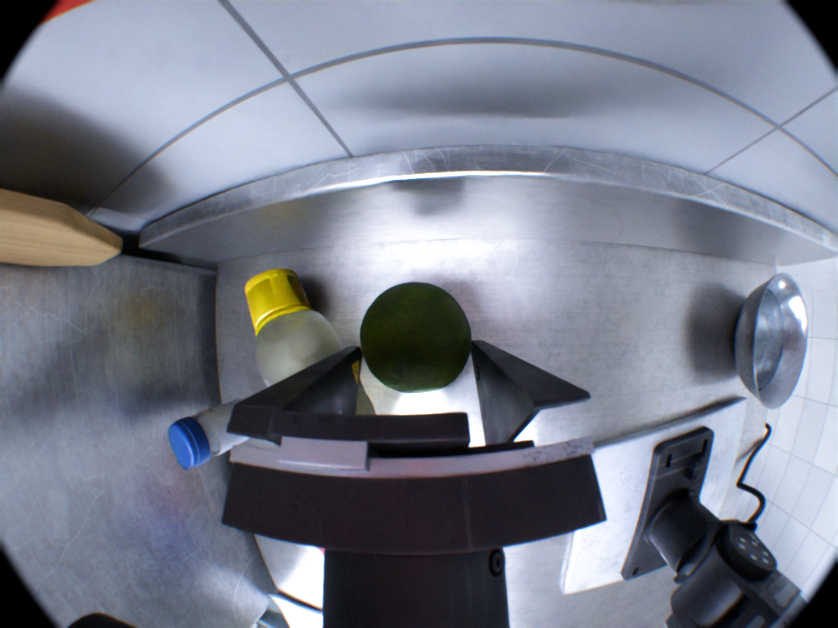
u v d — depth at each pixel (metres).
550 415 0.189
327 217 0.147
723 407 0.146
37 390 0.058
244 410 0.066
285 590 0.244
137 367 0.159
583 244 0.184
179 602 0.109
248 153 0.100
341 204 0.129
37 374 0.060
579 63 0.051
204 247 0.181
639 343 0.176
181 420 0.152
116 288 0.138
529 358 0.192
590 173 0.092
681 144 0.071
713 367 0.159
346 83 0.068
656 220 0.117
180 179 0.105
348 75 0.064
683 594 0.063
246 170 0.115
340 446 0.056
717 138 0.056
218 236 0.158
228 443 0.180
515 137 0.099
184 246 0.169
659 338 0.172
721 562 0.053
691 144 0.068
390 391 0.210
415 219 0.156
